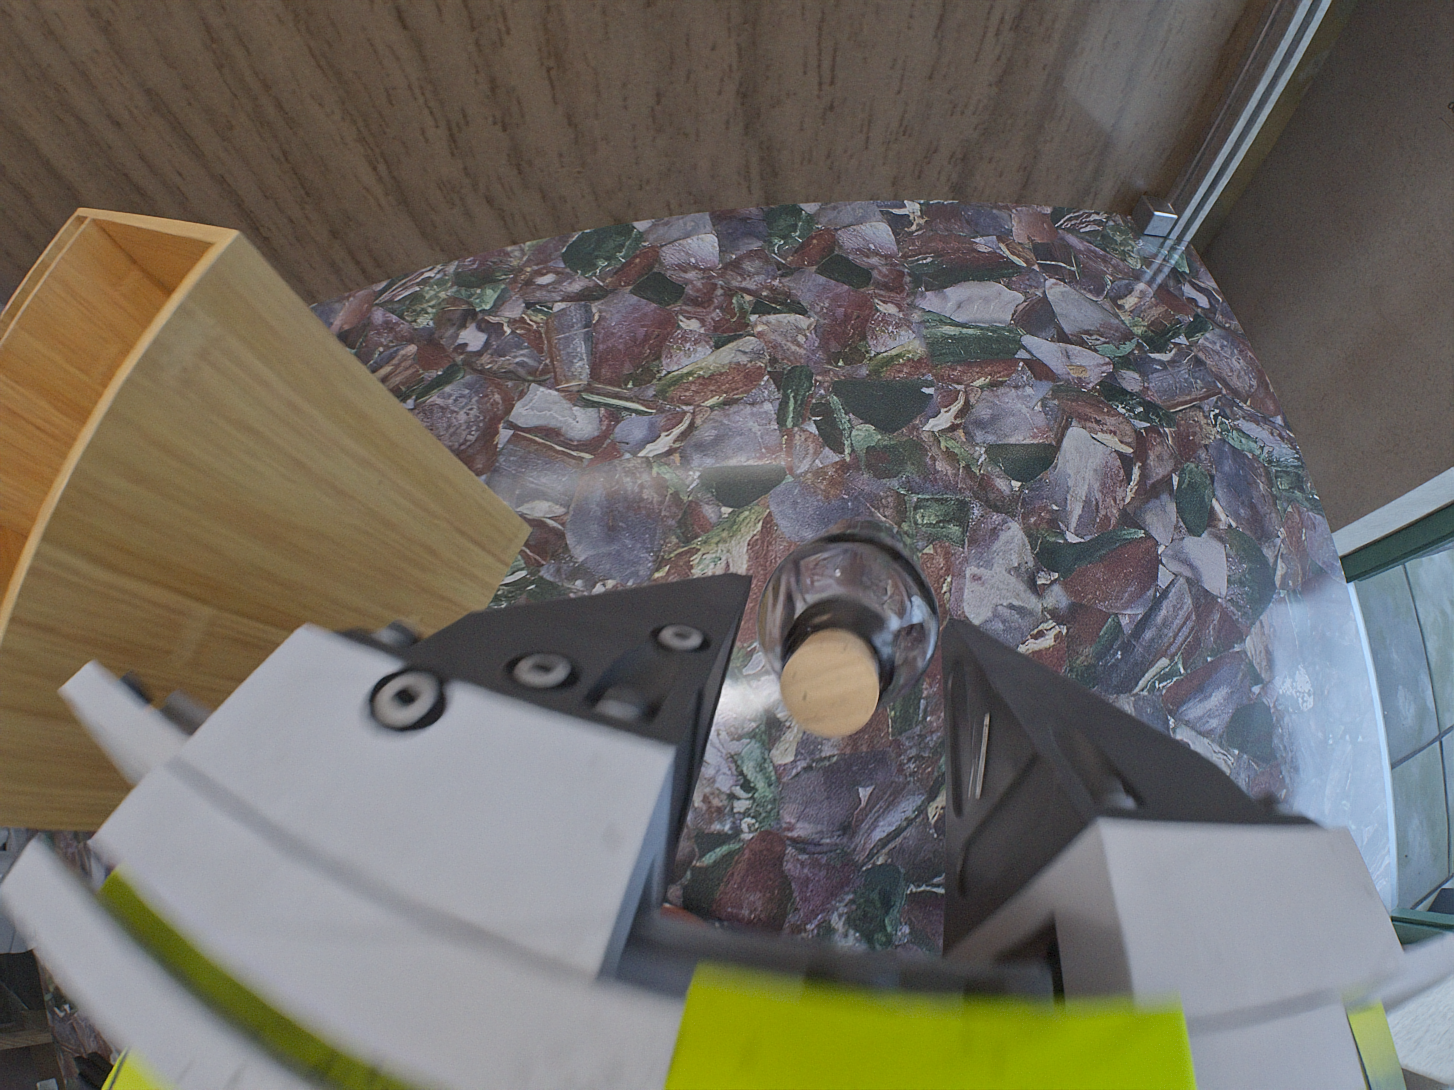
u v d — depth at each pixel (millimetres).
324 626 195
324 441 166
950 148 360
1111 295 370
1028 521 311
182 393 108
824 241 394
